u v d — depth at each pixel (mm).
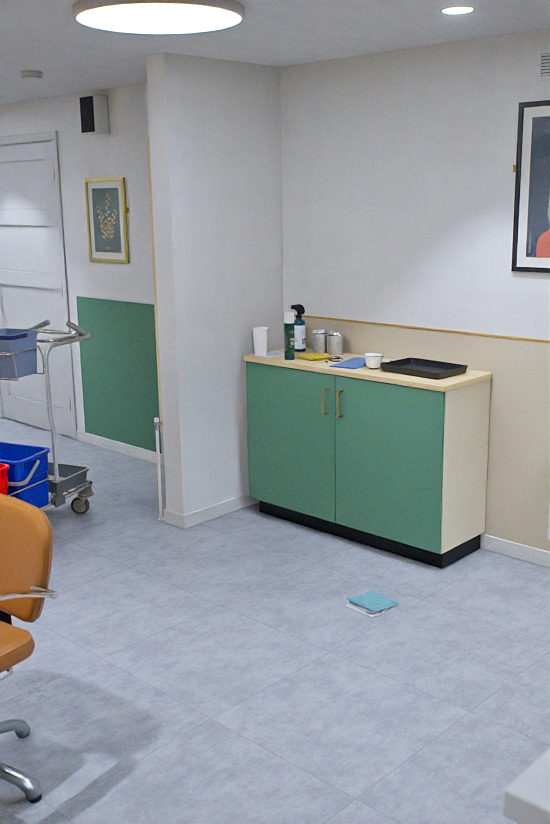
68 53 4153
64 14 3269
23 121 6193
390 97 4276
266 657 3372
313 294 4824
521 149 3858
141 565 4232
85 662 3358
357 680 3203
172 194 4316
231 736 2884
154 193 4386
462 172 4087
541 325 3955
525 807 1418
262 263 4822
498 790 2605
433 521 4048
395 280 4444
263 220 4780
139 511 4957
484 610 3722
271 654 3394
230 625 3627
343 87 4451
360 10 3282
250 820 2496
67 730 2932
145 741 2866
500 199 3982
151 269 5538
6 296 6782
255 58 4396
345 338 4725
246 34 3734
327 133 4569
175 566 4214
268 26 3564
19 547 2623
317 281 4788
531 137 3823
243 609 3765
